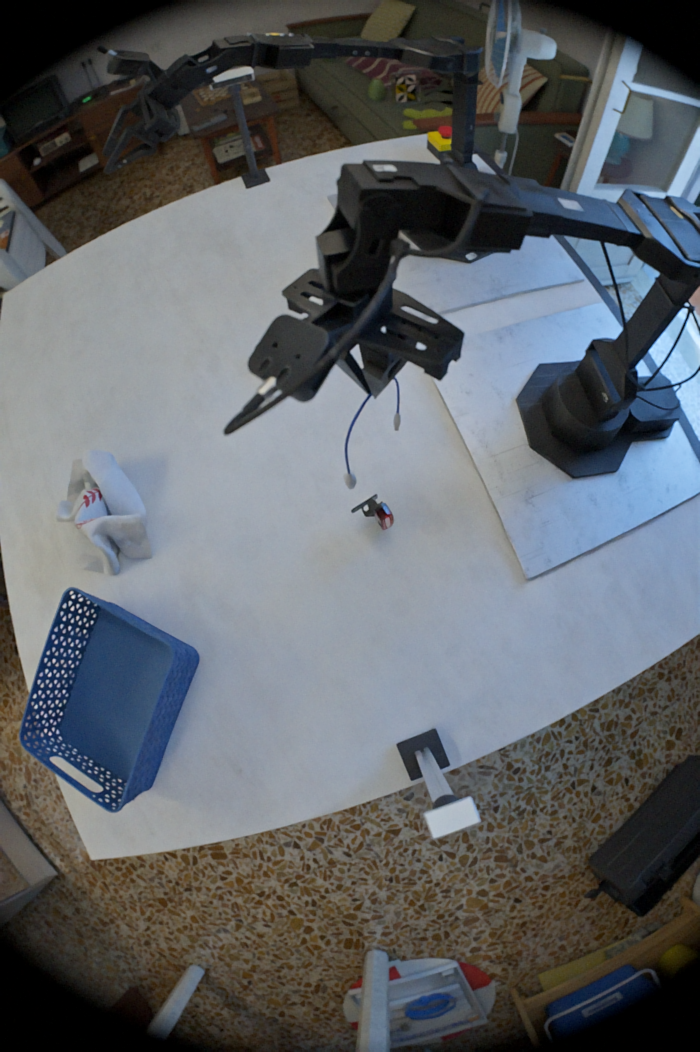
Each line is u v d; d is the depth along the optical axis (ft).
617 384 1.928
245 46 1.160
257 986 3.960
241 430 2.555
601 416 2.135
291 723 2.179
